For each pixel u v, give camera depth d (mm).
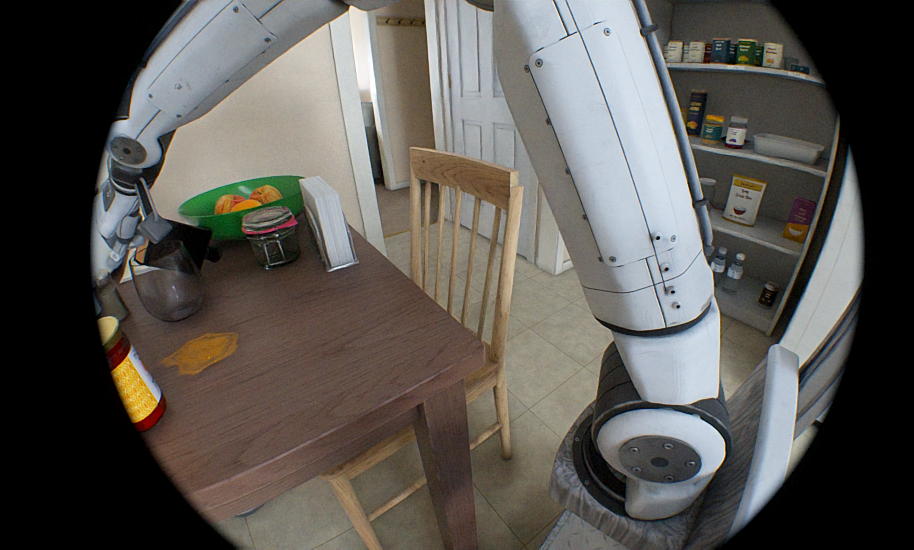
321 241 529
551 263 1896
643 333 239
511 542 768
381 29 2903
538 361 1334
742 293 1539
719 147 1360
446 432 430
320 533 779
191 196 786
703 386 248
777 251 1523
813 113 1214
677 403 248
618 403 275
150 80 222
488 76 1862
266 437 278
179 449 256
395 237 2455
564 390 1202
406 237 2448
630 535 297
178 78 223
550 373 1276
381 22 2863
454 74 2100
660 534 283
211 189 810
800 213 1237
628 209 201
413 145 3524
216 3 193
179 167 747
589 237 222
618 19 172
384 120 3229
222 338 398
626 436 267
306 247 632
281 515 812
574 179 204
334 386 334
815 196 1315
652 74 189
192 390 321
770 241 1289
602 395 308
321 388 331
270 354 375
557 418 1099
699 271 226
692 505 304
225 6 193
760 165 1481
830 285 813
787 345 957
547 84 182
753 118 1440
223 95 263
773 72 1070
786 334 956
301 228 719
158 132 260
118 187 309
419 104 3400
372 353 376
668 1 1508
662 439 250
